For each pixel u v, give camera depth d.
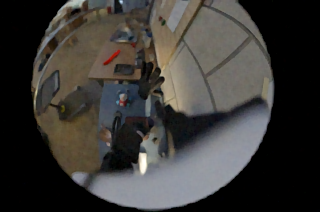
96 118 1.068
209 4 0.122
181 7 0.263
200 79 0.247
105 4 4.442
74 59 1.391
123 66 0.641
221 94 0.163
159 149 0.396
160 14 0.629
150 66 0.267
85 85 1.244
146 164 0.329
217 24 0.135
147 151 0.375
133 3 3.437
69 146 0.595
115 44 0.760
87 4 1.828
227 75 0.143
